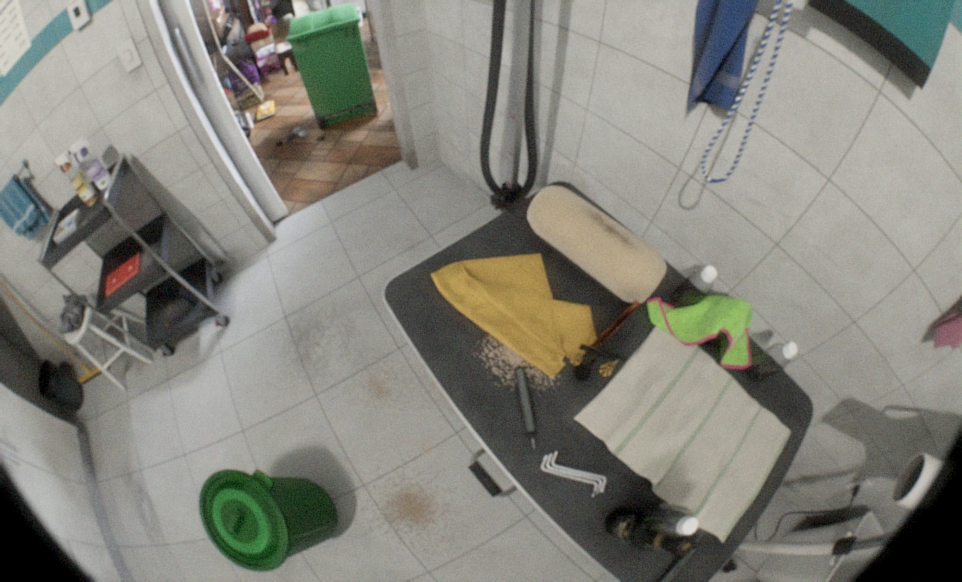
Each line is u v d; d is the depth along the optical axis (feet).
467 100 4.459
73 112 1.753
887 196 0.779
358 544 2.005
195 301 3.608
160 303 3.553
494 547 2.058
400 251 4.898
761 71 1.338
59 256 1.509
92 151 2.171
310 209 5.559
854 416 0.919
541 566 1.830
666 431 1.409
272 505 1.473
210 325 3.845
